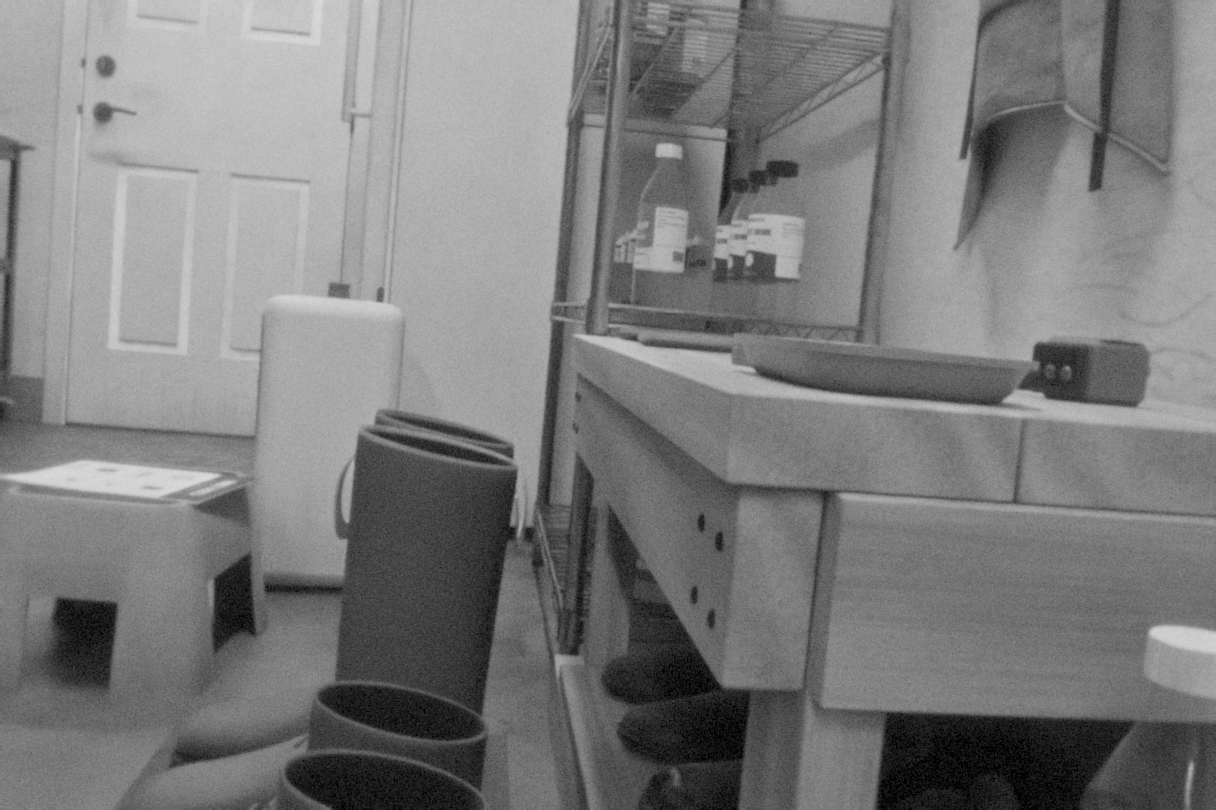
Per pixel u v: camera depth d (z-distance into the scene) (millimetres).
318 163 3367
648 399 647
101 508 1239
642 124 2193
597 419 1005
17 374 3315
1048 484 453
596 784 893
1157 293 812
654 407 623
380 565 877
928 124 1279
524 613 1736
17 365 3313
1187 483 461
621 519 791
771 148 2016
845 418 440
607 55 1556
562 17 2156
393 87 2131
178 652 1245
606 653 1201
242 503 1459
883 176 1312
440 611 882
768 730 510
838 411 439
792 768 470
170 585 1244
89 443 3031
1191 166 782
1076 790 865
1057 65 964
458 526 876
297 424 1693
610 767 929
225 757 1023
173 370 3372
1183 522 453
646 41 1467
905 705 445
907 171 1334
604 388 884
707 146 2213
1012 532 443
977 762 785
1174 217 798
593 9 2162
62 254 3287
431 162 2151
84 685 1261
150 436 3269
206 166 3329
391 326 1712
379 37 2119
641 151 2198
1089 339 613
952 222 1191
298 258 3391
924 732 785
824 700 441
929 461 446
